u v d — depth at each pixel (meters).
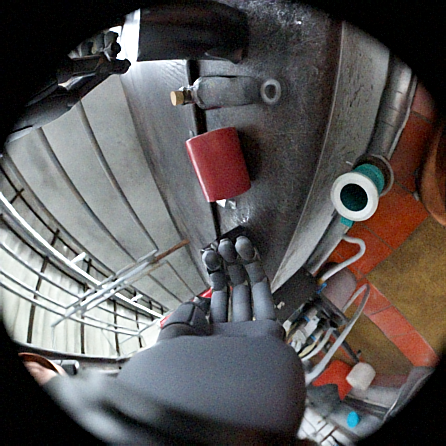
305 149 0.147
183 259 2.738
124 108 0.892
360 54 0.068
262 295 0.100
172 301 3.459
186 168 0.441
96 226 1.369
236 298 0.109
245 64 0.123
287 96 0.120
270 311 0.090
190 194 0.550
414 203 0.427
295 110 0.124
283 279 0.573
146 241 1.976
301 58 0.080
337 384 1.225
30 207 0.919
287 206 0.219
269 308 0.091
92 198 1.183
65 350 0.904
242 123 0.194
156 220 1.886
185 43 0.081
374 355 0.955
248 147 0.215
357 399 1.038
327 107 0.107
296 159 0.162
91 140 0.489
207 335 0.060
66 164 0.830
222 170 0.199
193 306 0.082
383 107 0.169
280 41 0.077
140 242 1.917
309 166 0.162
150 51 0.077
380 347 0.867
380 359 0.885
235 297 0.110
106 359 0.379
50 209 0.899
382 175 0.159
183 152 0.394
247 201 0.300
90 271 2.001
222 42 0.092
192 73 0.184
